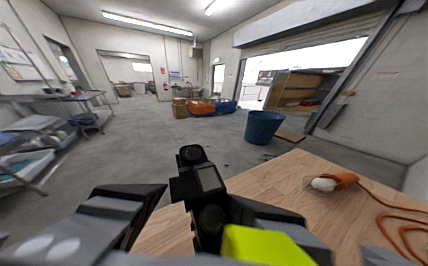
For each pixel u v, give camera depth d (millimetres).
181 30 3720
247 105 5325
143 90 8041
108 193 54
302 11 1790
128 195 55
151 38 4165
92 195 54
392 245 240
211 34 4063
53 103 2072
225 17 2956
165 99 5563
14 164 1143
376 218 289
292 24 1933
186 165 112
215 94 6782
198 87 5723
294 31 2077
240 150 1804
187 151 118
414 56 1347
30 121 1327
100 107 4098
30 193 1042
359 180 403
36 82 1848
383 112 1615
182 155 120
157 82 5013
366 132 1786
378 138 1704
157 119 3070
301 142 2114
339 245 238
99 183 1162
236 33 2941
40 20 2350
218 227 74
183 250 224
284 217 56
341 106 1847
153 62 4570
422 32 1280
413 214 301
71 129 1895
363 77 1686
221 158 1601
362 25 1552
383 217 288
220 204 89
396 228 270
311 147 1958
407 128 1492
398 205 322
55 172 1277
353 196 344
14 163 1156
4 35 1562
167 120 3020
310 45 2040
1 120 1273
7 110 1355
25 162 1174
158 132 2321
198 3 2454
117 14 2953
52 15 2824
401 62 1421
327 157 1702
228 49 3831
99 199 51
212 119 3218
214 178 95
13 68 1543
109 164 1421
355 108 1821
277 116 1959
